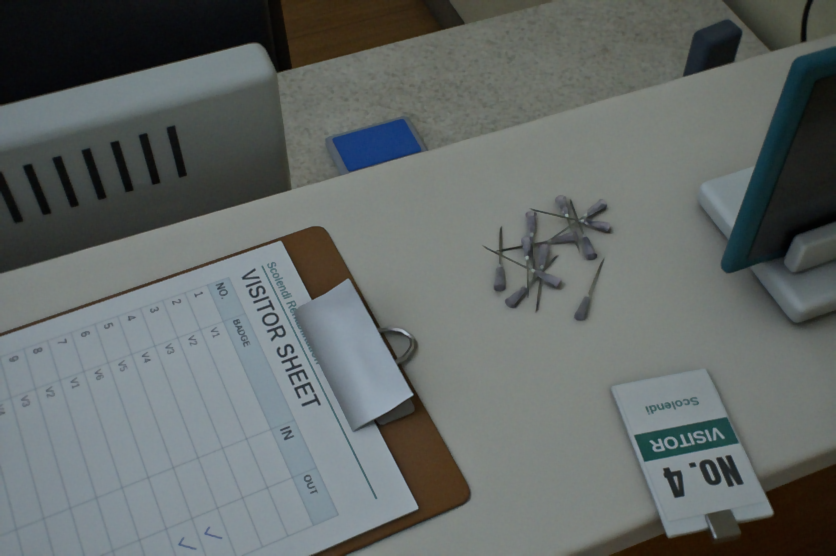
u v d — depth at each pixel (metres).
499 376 0.643
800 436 0.617
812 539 1.376
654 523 0.589
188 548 0.567
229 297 0.672
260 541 0.569
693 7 1.388
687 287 0.686
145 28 1.331
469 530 0.580
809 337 0.662
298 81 1.294
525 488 0.596
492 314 0.672
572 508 0.588
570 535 0.578
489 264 0.698
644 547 1.130
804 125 0.567
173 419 0.616
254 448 0.605
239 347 0.648
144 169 0.761
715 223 0.713
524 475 0.601
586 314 0.672
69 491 0.587
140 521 0.576
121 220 0.789
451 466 0.601
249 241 0.709
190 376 0.635
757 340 0.660
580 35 1.351
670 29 1.360
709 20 1.371
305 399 0.625
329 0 2.611
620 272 0.694
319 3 2.603
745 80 0.813
